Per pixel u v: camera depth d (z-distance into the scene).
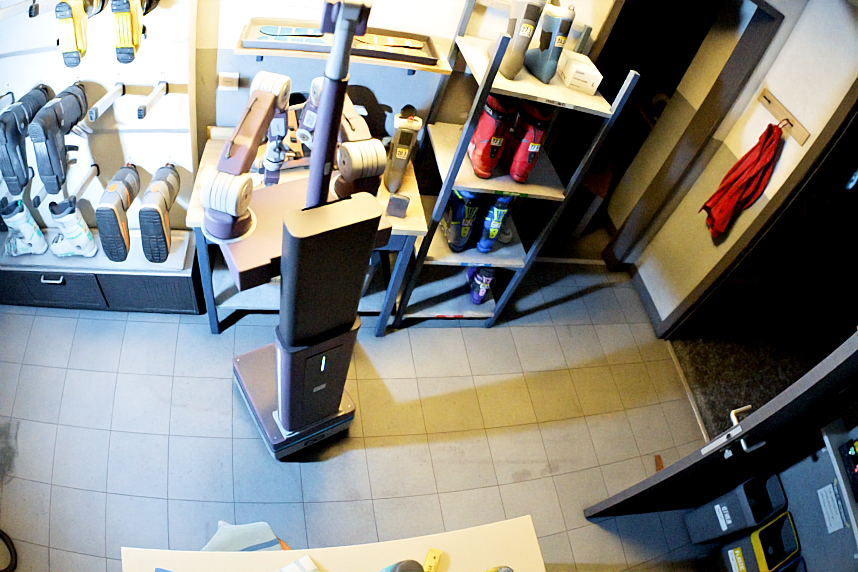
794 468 1.826
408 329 2.552
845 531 1.401
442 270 2.704
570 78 1.648
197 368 2.072
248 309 2.358
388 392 2.286
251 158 1.069
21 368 1.712
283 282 1.130
